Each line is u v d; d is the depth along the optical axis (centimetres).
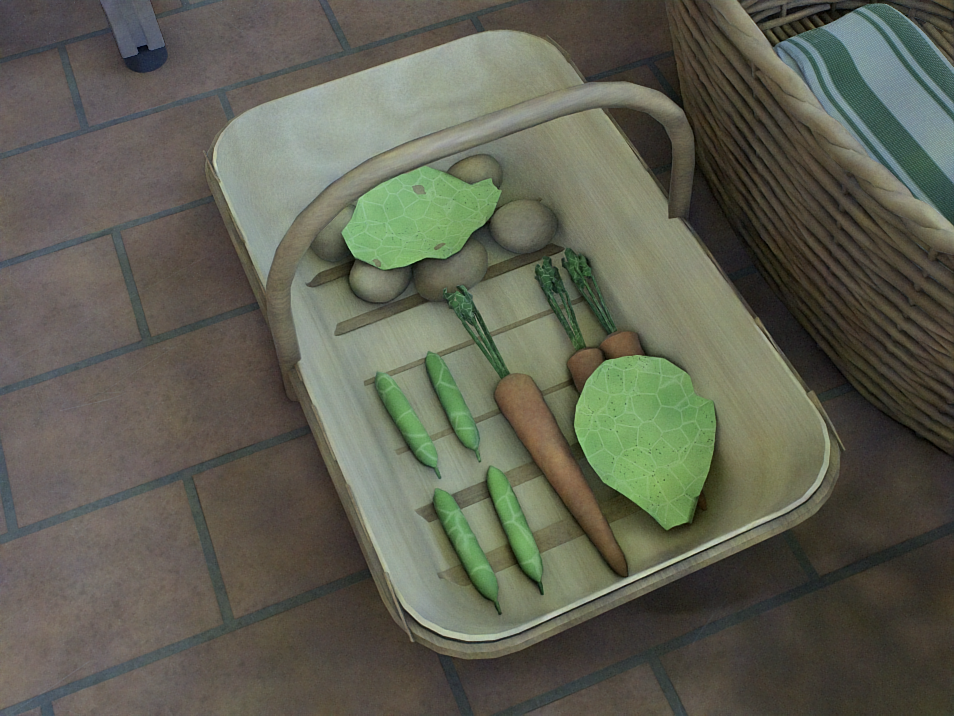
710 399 71.9
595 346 79.2
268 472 75.1
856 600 68.8
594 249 80.7
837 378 77.5
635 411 73.6
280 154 80.9
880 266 60.9
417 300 81.7
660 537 71.1
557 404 76.7
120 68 97.0
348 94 80.4
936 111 85.1
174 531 72.9
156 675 67.8
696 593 69.4
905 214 54.6
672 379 73.5
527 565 69.2
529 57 82.2
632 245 76.5
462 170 84.6
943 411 68.6
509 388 74.1
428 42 97.5
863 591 69.1
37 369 80.2
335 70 96.0
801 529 71.5
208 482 74.8
